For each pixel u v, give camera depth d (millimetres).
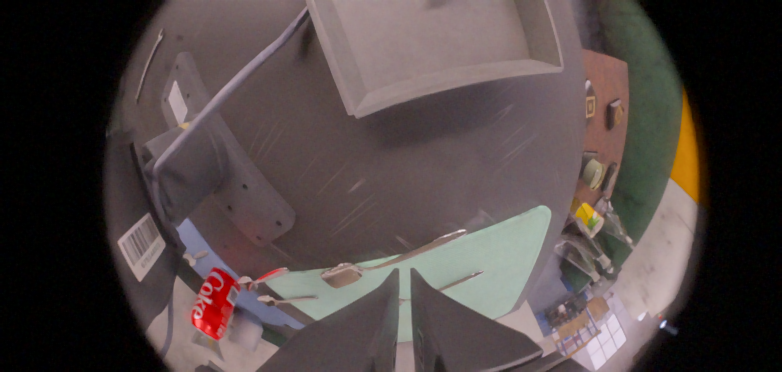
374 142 113
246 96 87
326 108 100
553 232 182
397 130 111
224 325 115
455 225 152
